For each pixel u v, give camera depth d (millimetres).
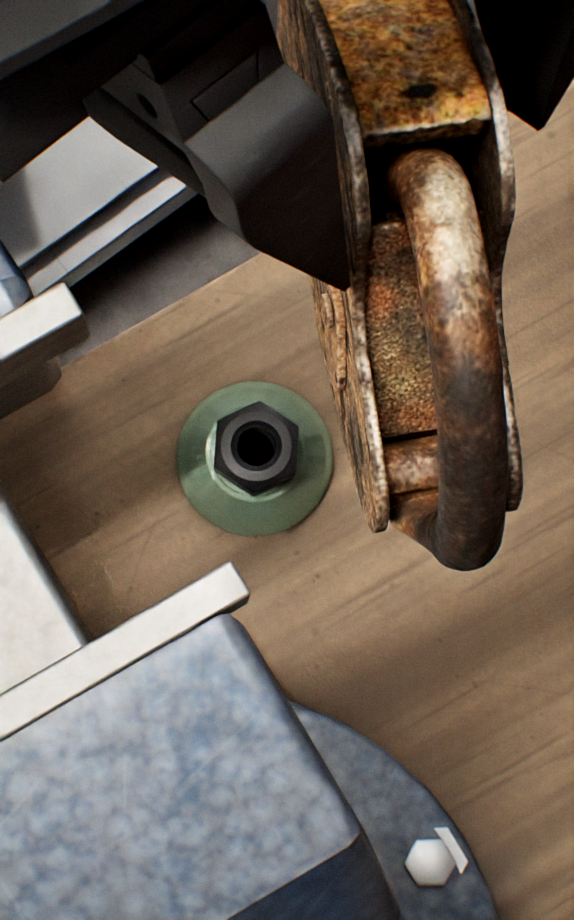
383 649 685
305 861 514
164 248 1611
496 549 425
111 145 1465
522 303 697
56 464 689
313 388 693
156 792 509
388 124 403
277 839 513
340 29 419
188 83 339
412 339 436
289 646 685
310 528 689
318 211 378
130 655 507
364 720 683
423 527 437
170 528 687
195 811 511
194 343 694
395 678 684
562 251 700
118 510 688
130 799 509
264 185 351
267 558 687
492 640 686
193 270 1609
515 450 437
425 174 401
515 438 437
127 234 1476
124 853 509
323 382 693
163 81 336
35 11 310
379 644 685
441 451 407
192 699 509
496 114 403
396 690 684
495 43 425
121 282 1607
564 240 700
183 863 511
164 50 333
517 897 678
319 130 352
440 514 417
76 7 309
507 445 437
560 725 684
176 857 511
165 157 389
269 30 343
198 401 692
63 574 685
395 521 443
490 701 684
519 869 679
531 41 415
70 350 1601
